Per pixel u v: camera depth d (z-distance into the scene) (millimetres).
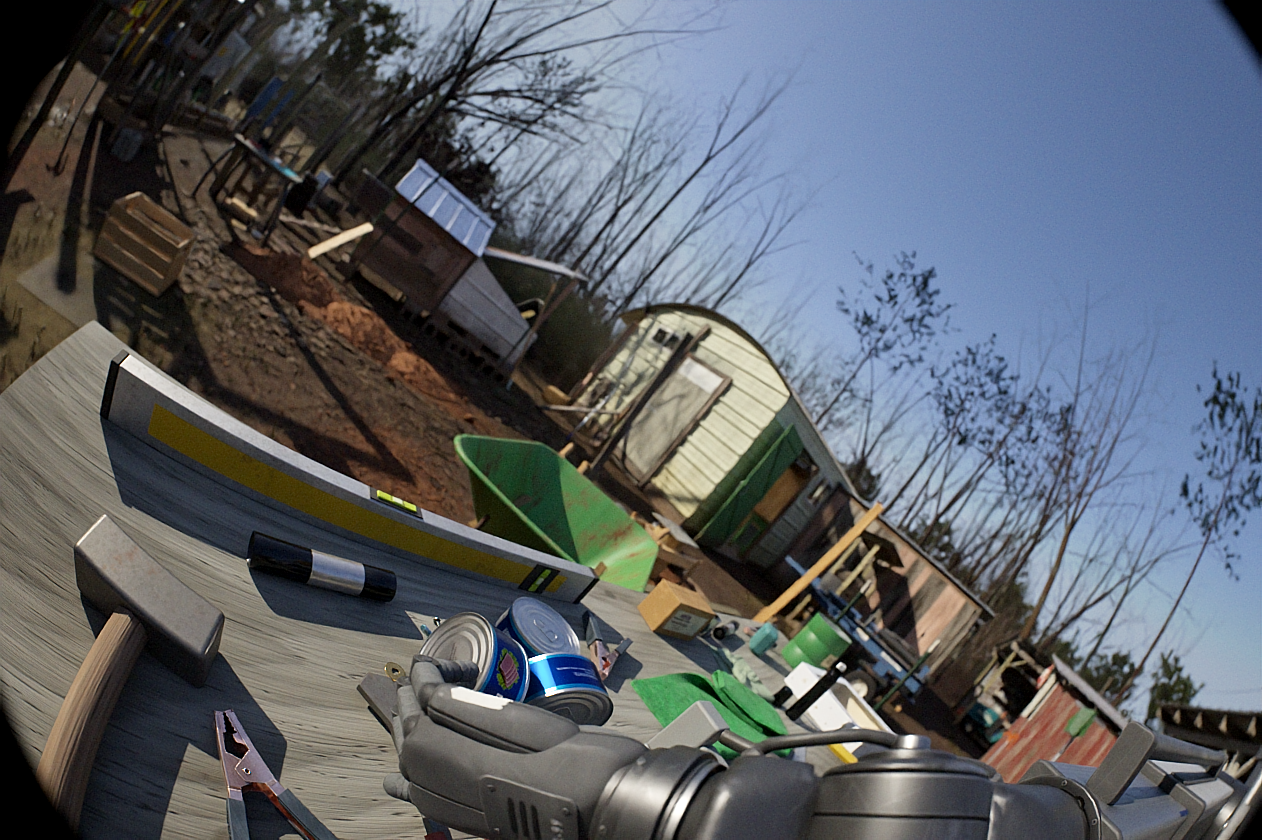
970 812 71
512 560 478
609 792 117
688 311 7704
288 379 1672
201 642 121
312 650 218
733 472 5829
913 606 6038
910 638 5823
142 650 91
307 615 238
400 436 2256
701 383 6660
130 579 99
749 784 109
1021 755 3870
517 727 137
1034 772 110
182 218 1476
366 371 2541
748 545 7445
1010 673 8750
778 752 523
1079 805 72
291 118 4861
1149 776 89
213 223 1883
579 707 307
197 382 1053
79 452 109
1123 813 56
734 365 6518
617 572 1578
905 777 86
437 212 4051
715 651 780
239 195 2694
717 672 672
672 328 7700
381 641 281
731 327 6917
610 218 20682
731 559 6874
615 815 107
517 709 145
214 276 1564
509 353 5237
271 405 1423
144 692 83
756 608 5048
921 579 6158
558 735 137
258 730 136
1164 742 68
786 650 1056
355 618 277
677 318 7781
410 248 4112
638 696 481
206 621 133
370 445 1914
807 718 727
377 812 153
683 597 709
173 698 99
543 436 4892
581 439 6460
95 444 128
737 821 98
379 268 4018
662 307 8142
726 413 6224
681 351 2716
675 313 7856
